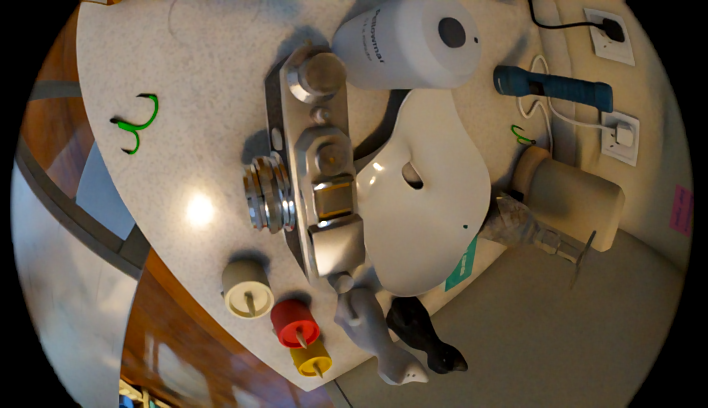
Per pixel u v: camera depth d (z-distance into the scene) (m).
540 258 0.342
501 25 0.227
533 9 0.244
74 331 0.105
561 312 0.250
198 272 0.174
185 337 1.059
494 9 0.214
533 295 0.297
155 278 0.907
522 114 0.288
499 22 0.224
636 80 0.142
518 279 0.332
